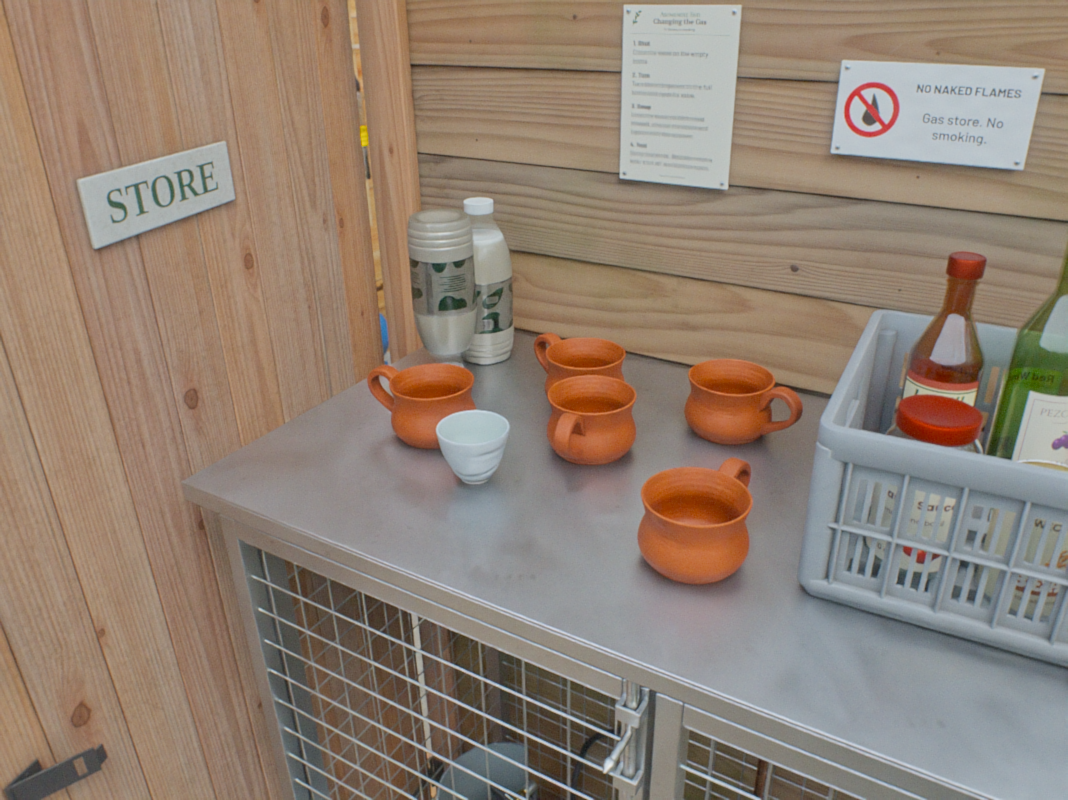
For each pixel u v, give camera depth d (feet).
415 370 3.420
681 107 3.442
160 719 3.470
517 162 3.964
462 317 3.621
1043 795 1.849
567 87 3.700
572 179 3.859
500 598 2.489
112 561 3.111
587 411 3.377
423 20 3.929
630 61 3.475
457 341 3.671
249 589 3.308
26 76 2.511
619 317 4.011
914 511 2.362
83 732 3.091
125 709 3.276
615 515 2.859
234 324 3.553
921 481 2.168
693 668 2.223
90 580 3.026
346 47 3.993
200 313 3.355
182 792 3.663
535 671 5.361
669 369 3.896
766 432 3.221
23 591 2.767
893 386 3.041
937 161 3.032
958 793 1.890
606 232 3.867
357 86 11.805
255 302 3.658
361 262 4.395
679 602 2.458
